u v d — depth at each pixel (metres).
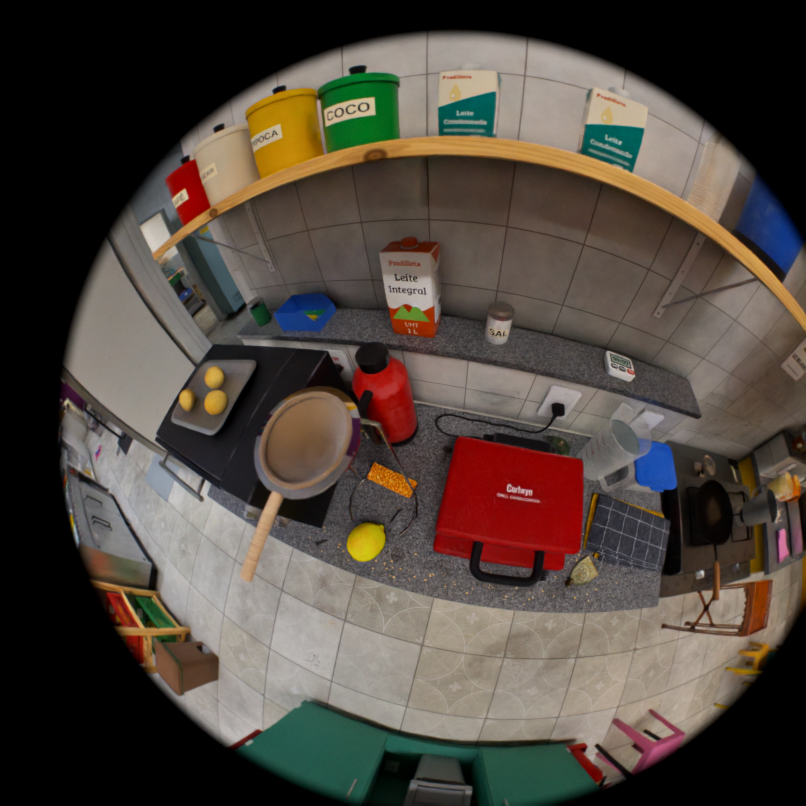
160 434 0.318
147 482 1.253
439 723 0.719
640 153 0.156
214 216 0.163
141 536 0.970
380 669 0.903
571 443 0.642
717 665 0.568
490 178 0.283
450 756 0.520
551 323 0.527
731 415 0.543
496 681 0.882
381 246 0.435
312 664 0.859
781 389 0.342
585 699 0.746
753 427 0.531
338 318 0.562
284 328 0.539
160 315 0.679
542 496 0.451
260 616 0.961
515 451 0.498
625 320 0.453
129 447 1.406
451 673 0.914
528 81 0.107
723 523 0.471
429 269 0.374
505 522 0.426
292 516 0.387
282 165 0.165
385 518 0.536
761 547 0.436
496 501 0.446
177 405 0.337
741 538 0.463
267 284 0.540
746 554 0.425
